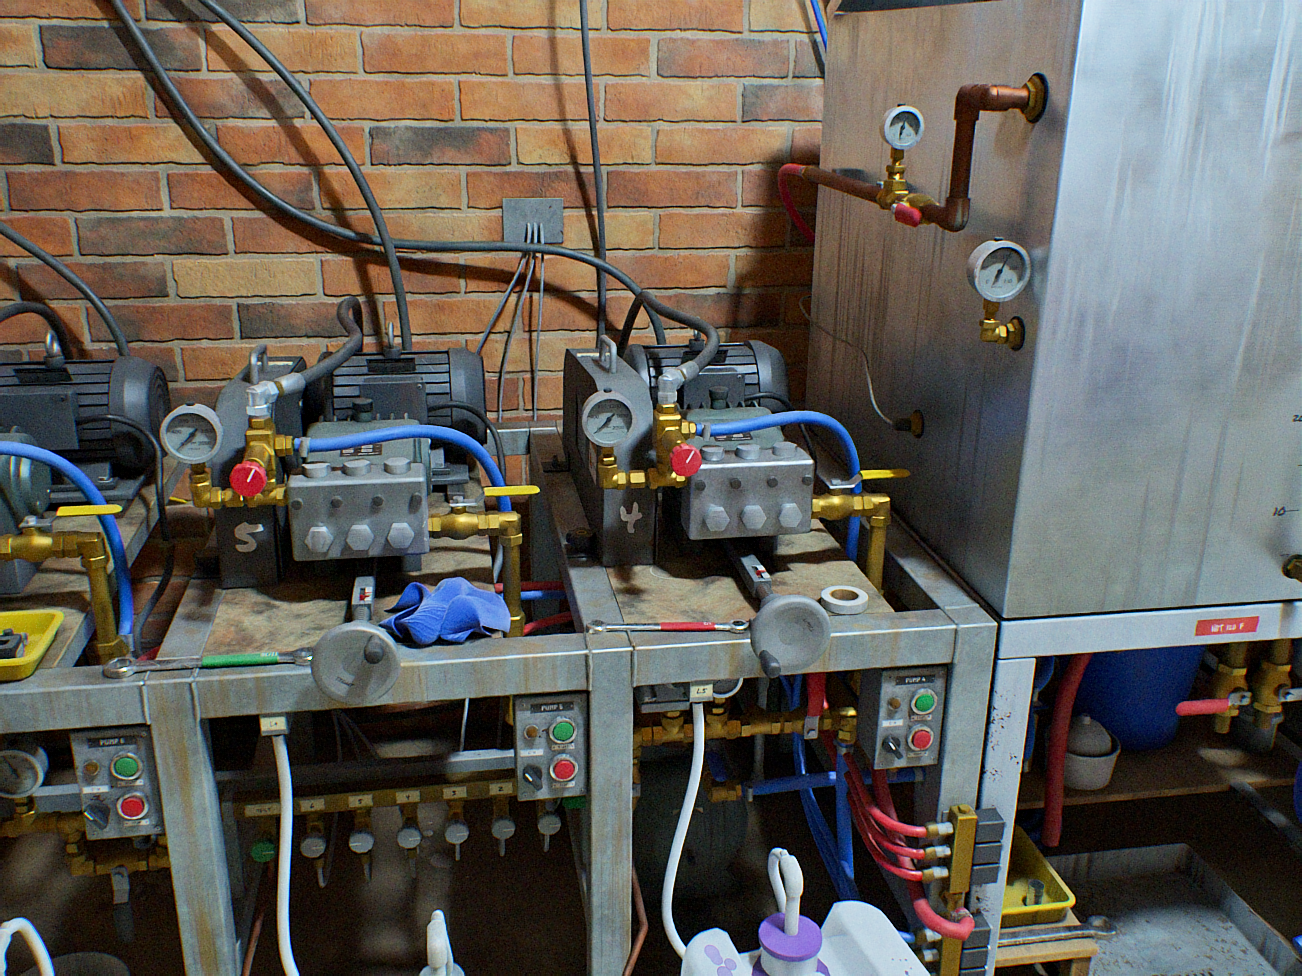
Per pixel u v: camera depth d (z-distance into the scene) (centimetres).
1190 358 135.2
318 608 144.0
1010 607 142.3
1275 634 150.3
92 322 214.2
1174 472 139.9
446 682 133.0
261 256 215.3
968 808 148.7
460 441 146.3
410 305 222.7
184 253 212.9
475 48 209.7
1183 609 147.1
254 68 204.8
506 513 146.1
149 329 216.2
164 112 204.8
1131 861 205.6
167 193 209.1
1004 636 143.5
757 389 186.8
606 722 138.1
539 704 137.2
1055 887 178.3
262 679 129.1
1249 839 222.5
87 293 203.4
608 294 228.3
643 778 195.4
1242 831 224.8
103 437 171.9
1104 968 185.4
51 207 206.7
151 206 209.4
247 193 211.3
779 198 227.8
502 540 146.5
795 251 231.8
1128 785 208.7
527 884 207.5
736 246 229.5
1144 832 224.0
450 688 133.3
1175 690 214.0
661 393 143.8
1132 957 187.7
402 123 211.8
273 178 211.2
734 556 154.4
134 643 162.2
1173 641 148.0
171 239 211.7
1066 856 202.7
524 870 211.0
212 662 129.5
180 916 137.1
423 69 209.4
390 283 220.7
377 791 151.0
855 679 163.4
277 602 145.5
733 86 219.4
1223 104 125.8
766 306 234.5
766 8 215.8
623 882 146.1
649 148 220.5
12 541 136.4
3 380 170.2
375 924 197.6
